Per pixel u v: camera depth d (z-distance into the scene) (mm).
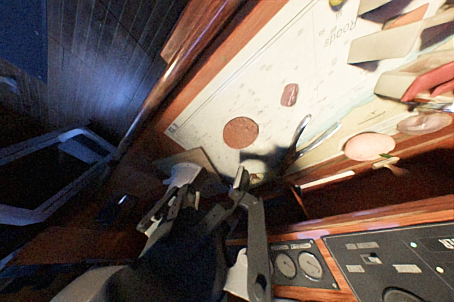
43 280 329
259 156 294
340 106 194
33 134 1006
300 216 476
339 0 99
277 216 536
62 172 1628
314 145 246
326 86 169
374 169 363
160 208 109
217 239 67
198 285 50
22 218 560
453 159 269
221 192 456
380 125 226
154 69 734
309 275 207
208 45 131
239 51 138
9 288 285
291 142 243
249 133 225
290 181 405
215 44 132
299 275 216
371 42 113
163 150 269
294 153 271
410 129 206
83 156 1040
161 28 593
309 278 203
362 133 242
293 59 144
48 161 1261
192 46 117
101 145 1058
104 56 669
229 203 85
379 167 330
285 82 165
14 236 2416
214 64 148
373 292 156
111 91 823
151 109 170
